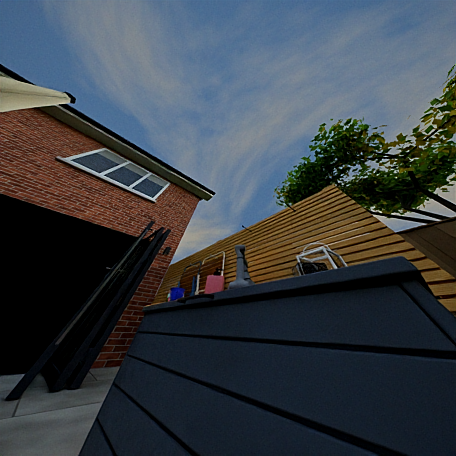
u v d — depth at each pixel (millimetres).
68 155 2971
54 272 5663
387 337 198
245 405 257
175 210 3961
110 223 2664
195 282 1647
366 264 248
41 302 5038
